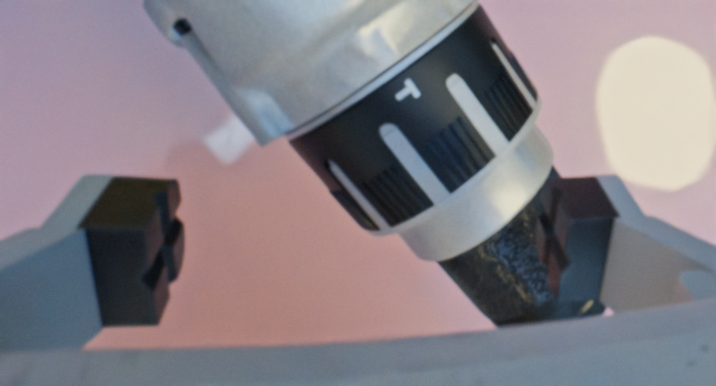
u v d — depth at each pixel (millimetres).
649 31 359
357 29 119
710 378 59
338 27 116
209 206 254
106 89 235
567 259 102
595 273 103
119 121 237
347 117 122
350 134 123
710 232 379
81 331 67
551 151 162
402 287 294
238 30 109
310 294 274
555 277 103
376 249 289
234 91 116
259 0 109
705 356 61
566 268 100
